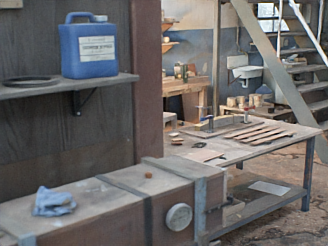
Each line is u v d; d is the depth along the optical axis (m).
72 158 1.965
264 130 3.573
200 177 1.628
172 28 6.266
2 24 1.648
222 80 7.165
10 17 1.661
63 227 1.310
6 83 1.546
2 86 1.576
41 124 1.834
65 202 1.384
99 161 2.062
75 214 1.382
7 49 1.679
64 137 1.917
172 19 5.869
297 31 5.796
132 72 2.066
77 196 1.513
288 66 7.400
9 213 1.393
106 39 1.717
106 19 1.745
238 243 3.357
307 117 5.044
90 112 1.975
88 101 1.956
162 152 2.265
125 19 1.990
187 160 1.855
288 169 4.865
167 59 6.327
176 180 1.643
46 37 1.769
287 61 7.504
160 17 2.075
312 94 5.991
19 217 1.366
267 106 5.958
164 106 6.332
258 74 7.178
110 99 2.029
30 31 1.722
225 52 7.072
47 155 1.882
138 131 2.137
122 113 2.089
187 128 3.675
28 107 1.782
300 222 3.662
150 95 2.135
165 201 1.563
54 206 1.405
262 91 7.525
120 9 1.962
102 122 2.026
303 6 8.156
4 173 1.776
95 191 1.553
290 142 3.389
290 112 5.663
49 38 1.778
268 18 5.359
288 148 5.556
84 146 1.994
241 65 7.366
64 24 1.703
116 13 1.953
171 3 6.160
